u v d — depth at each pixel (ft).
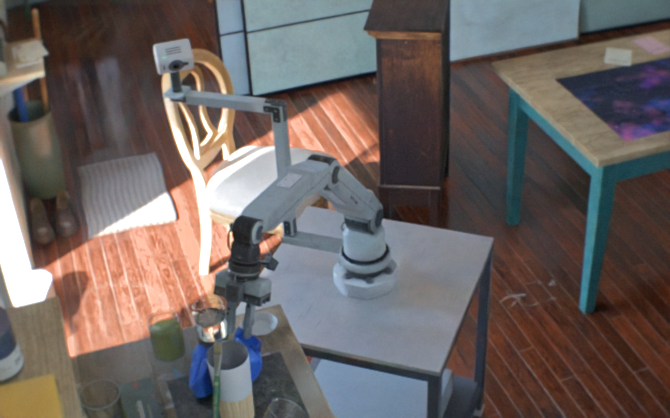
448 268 8.883
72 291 12.954
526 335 11.861
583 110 11.422
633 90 11.792
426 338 8.124
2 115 14.880
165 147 15.980
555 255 13.145
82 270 13.331
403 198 13.045
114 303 12.714
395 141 12.574
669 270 12.743
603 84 11.938
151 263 13.401
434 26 11.558
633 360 11.378
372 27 11.602
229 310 6.588
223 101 8.275
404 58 11.873
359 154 15.509
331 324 8.325
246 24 16.287
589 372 11.263
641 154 10.689
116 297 12.817
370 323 8.314
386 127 12.477
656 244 13.228
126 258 13.520
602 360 11.415
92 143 16.221
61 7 21.451
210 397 7.134
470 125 16.117
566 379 11.193
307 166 7.141
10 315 4.939
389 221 9.529
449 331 8.181
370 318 8.367
